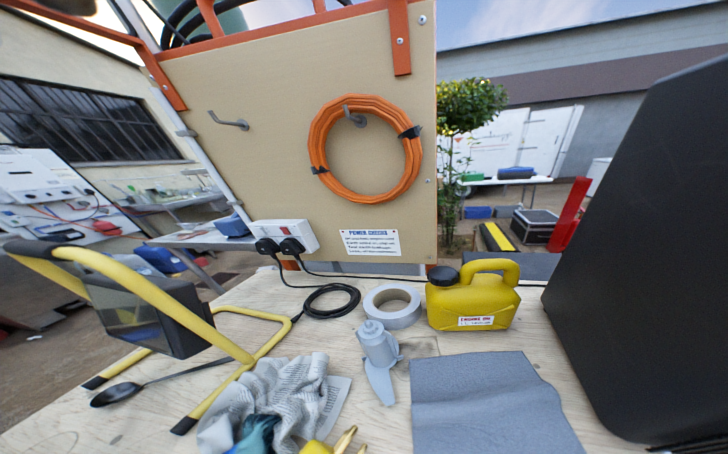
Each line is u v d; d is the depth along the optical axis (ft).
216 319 1.452
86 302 5.164
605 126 14.795
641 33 12.563
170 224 8.246
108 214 6.528
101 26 0.914
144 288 0.676
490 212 10.180
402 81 0.977
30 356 4.211
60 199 5.534
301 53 0.972
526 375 0.937
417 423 0.738
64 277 0.920
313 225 1.669
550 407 0.808
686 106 0.525
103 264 0.615
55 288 4.951
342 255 1.847
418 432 0.768
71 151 6.201
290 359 1.109
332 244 1.776
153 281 0.860
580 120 14.808
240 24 15.958
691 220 0.491
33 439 0.849
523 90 13.653
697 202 0.481
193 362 1.137
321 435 0.771
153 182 7.526
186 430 0.820
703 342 0.446
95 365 3.889
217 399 0.816
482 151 12.941
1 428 2.992
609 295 0.731
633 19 12.275
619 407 0.649
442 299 1.032
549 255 2.549
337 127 1.157
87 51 6.250
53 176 5.418
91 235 6.282
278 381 0.956
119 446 0.806
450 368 0.995
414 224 1.499
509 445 0.723
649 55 11.787
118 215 6.788
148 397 0.975
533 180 8.447
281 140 1.258
